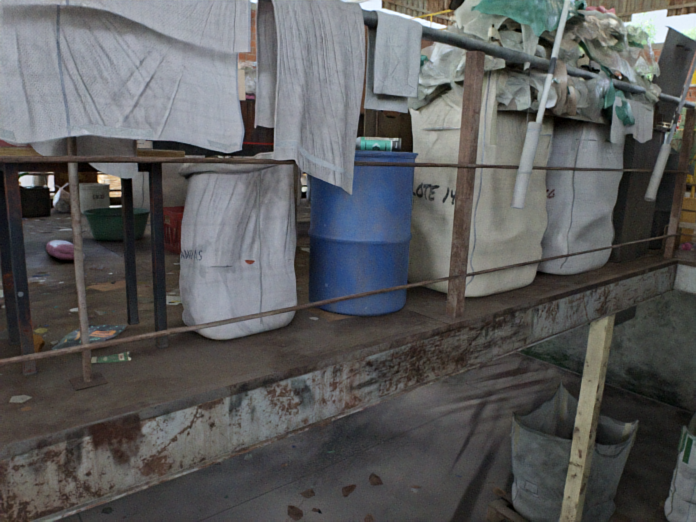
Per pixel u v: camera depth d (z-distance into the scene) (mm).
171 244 3063
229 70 1327
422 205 2382
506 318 2198
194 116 1280
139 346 1627
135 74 1179
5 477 1072
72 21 1089
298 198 5845
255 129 3010
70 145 1226
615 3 16201
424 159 2353
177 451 1324
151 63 1191
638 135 2754
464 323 2013
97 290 2224
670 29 2896
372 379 1738
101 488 1212
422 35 1654
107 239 3341
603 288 2767
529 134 2051
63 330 1735
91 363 1485
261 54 1392
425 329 1890
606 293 2804
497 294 2406
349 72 1453
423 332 1864
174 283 2386
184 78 1244
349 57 1445
